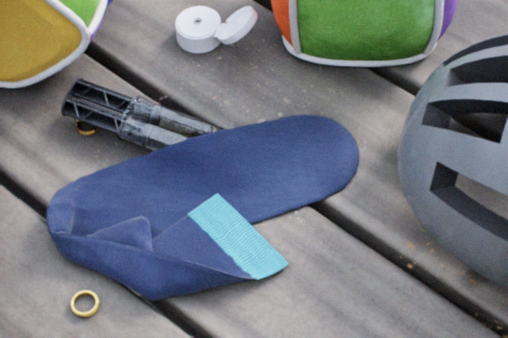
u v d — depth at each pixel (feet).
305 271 2.457
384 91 2.771
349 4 2.547
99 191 2.600
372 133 2.690
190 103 2.769
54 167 2.661
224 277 2.383
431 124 2.359
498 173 2.182
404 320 2.372
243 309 2.403
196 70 2.837
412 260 2.473
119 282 2.420
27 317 2.408
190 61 2.857
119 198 2.586
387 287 2.424
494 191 2.571
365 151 2.657
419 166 2.342
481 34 2.881
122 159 2.669
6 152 2.695
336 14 2.584
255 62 2.846
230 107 2.756
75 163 2.666
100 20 2.722
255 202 2.565
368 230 2.526
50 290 2.449
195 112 2.756
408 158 2.390
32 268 2.486
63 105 2.651
